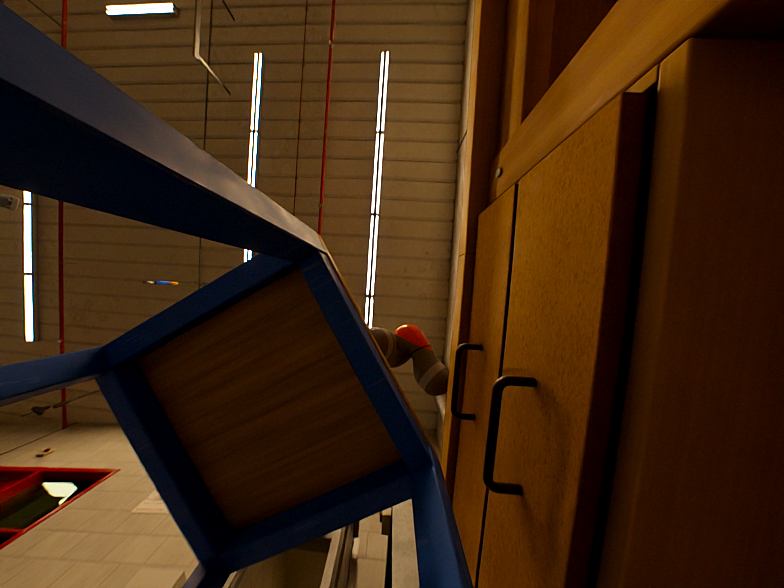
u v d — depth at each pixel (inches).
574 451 6.27
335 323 10.25
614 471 5.73
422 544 7.30
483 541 11.19
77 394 145.63
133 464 106.14
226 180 4.81
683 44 4.76
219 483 12.42
